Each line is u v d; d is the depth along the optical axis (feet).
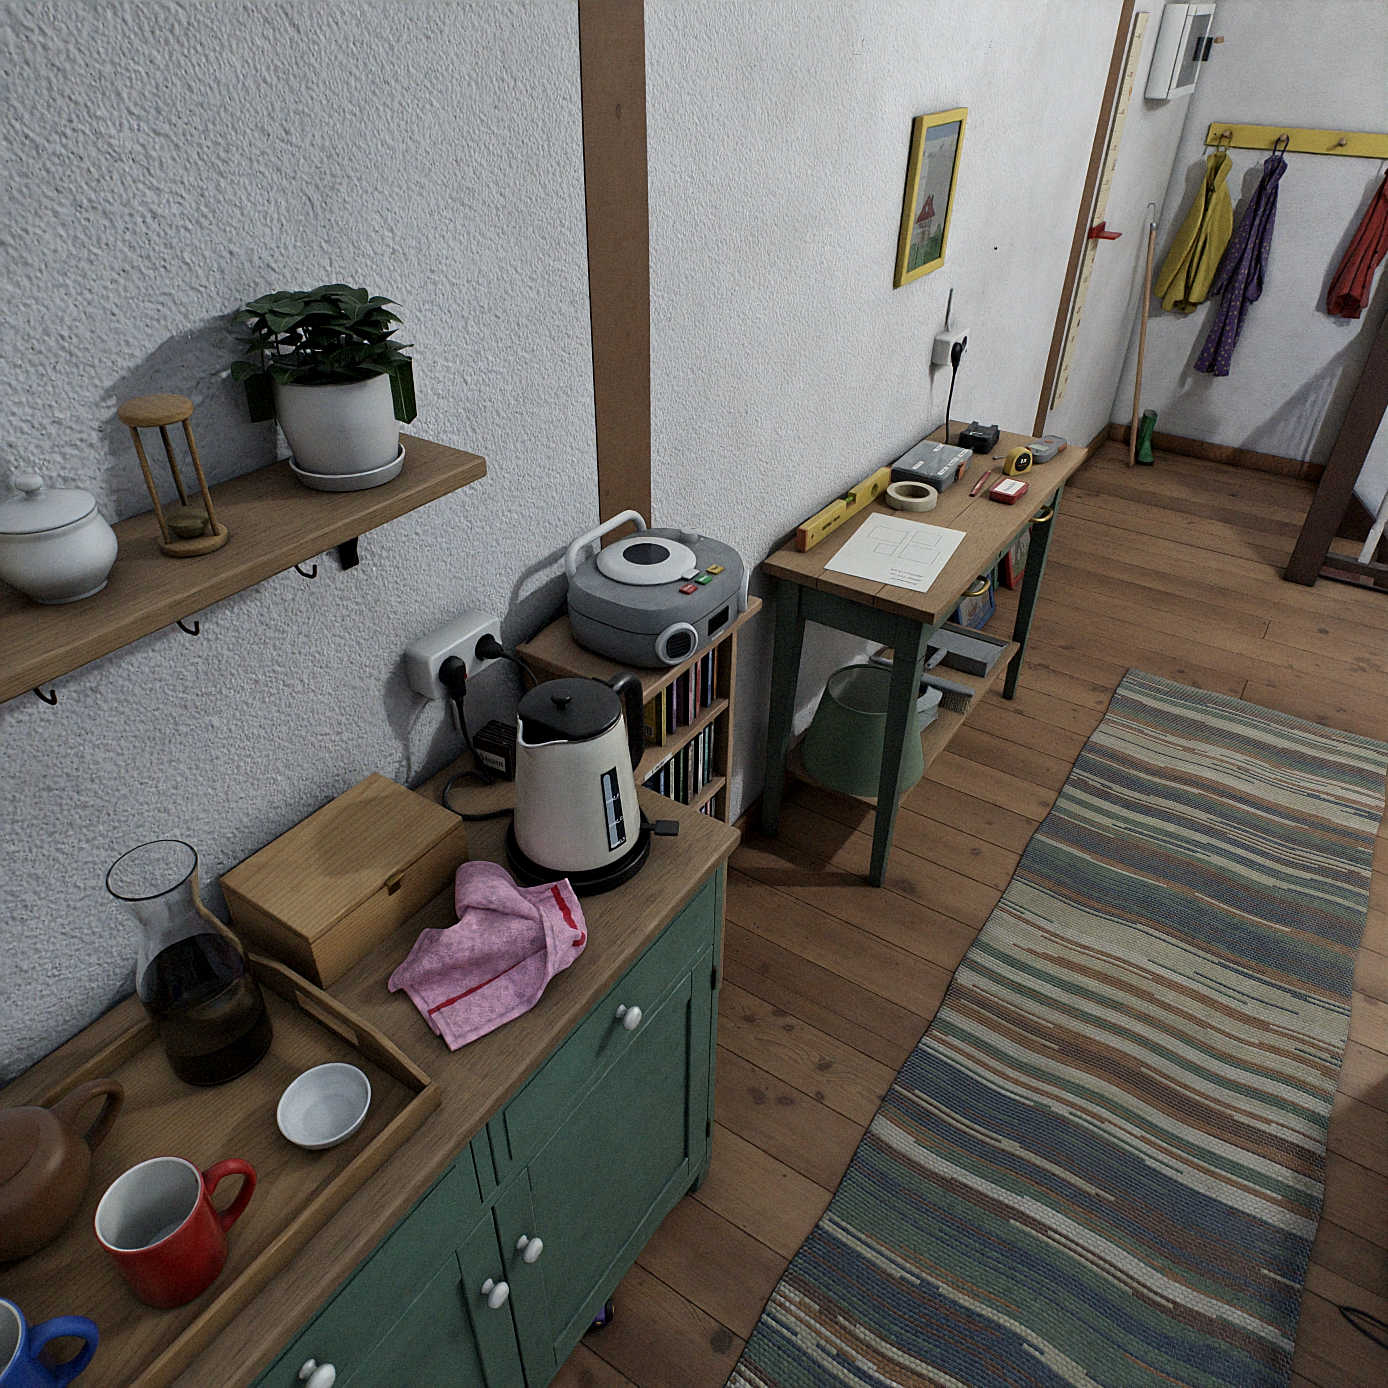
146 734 3.367
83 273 2.749
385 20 3.251
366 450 3.175
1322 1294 5.355
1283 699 9.847
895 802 7.293
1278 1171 5.879
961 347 8.207
